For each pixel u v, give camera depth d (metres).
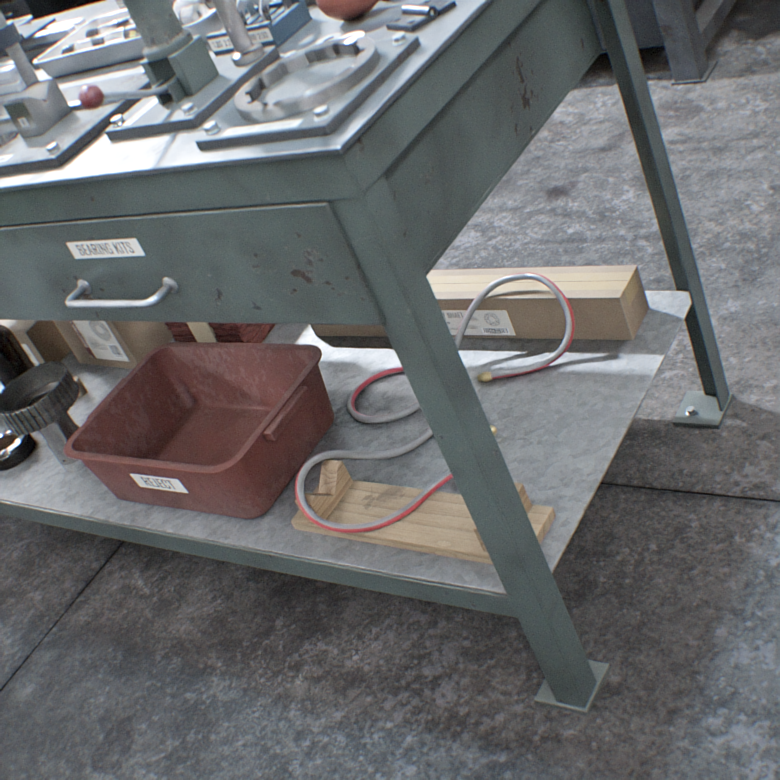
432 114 1.152
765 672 1.467
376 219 1.096
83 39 1.741
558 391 1.722
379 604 1.847
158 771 1.732
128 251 1.312
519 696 1.594
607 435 1.601
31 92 1.410
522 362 1.816
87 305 1.355
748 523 1.683
